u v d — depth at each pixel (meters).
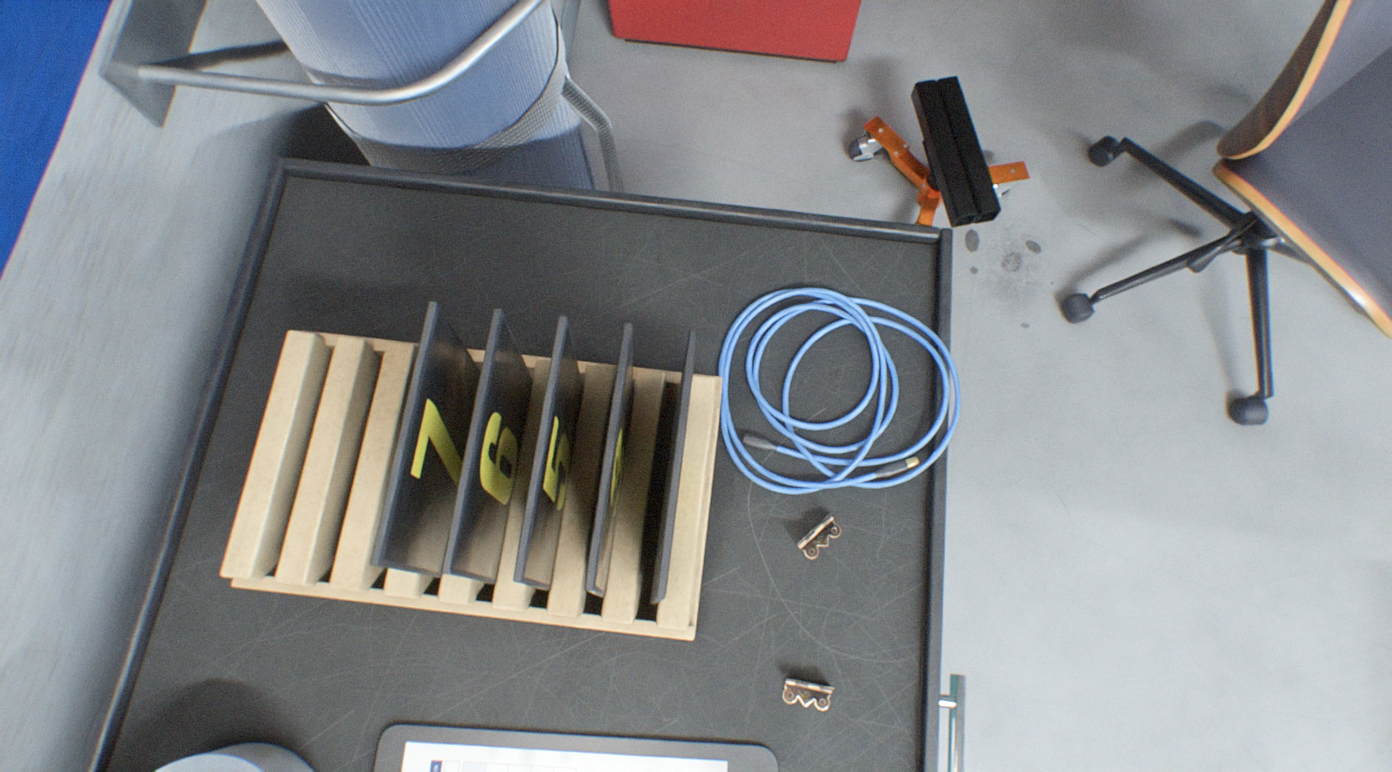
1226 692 1.459
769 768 0.506
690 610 0.503
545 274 0.604
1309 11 1.898
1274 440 1.597
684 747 0.509
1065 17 1.884
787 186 1.743
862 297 0.603
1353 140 1.255
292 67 0.765
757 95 1.808
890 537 0.552
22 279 0.505
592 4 1.872
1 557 0.513
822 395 0.580
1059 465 1.575
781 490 0.556
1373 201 1.224
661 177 1.744
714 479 0.562
